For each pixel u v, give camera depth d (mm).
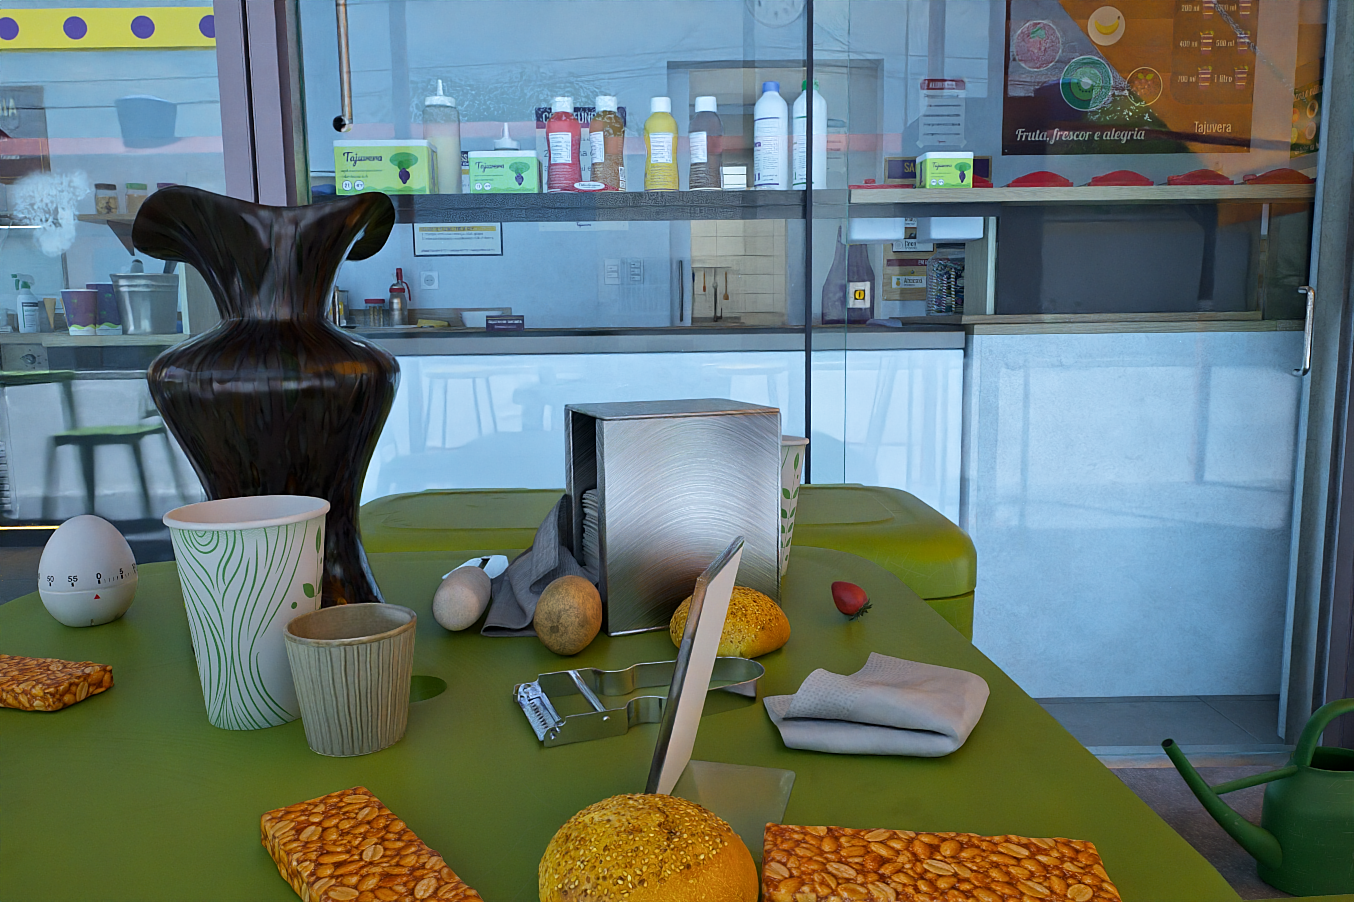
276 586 494
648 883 312
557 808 419
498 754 472
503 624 649
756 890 332
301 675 465
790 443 760
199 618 493
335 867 349
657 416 636
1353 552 1911
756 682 529
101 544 677
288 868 357
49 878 370
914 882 334
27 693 528
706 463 652
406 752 475
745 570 671
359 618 514
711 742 482
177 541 489
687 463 647
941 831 396
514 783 442
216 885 364
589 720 485
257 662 497
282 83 1780
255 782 446
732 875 324
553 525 701
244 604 489
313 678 462
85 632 670
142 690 561
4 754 479
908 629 658
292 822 380
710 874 319
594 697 509
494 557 855
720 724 504
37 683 534
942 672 524
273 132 1742
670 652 614
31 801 431
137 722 516
